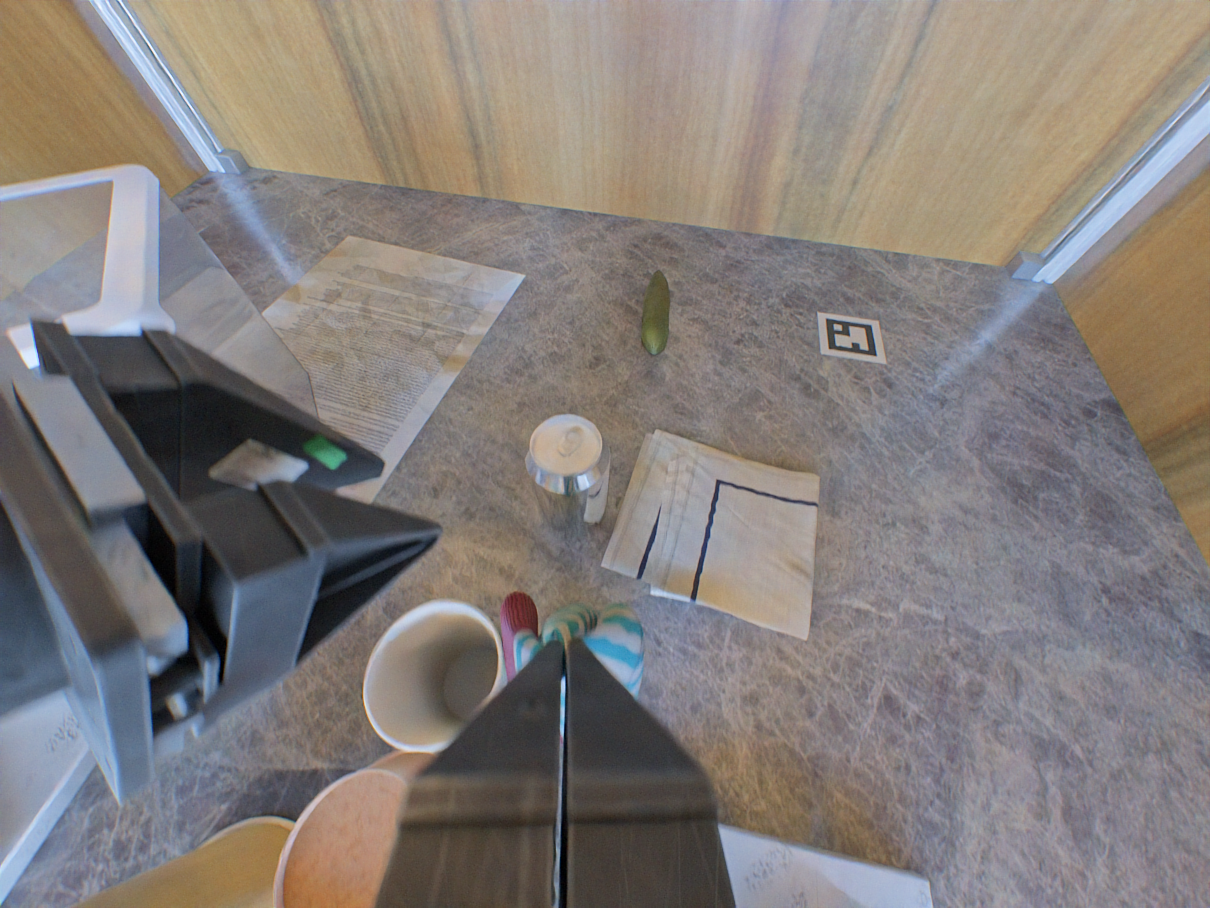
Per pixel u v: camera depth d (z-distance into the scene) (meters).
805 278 0.628
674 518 0.417
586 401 0.497
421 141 0.669
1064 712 0.340
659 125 0.590
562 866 0.080
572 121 0.606
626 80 0.556
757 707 0.338
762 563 0.395
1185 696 0.348
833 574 0.395
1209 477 0.419
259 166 0.759
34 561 0.075
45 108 0.554
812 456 0.464
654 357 0.537
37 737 0.304
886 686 0.348
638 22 0.508
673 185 0.651
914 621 0.375
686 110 0.570
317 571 0.105
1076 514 0.433
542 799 0.069
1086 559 0.408
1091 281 0.575
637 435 0.473
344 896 0.231
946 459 0.465
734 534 0.410
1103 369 0.538
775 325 0.573
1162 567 0.406
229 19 0.585
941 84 0.501
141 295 0.241
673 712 0.335
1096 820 0.305
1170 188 0.499
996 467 0.461
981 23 0.456
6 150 0.529
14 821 0.280
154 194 0.306
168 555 0.090
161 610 0.080
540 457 0.312
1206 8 0.419
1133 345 0.508
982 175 0.565
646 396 0.503
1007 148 0.537
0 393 0.088
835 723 0.333
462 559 0.395
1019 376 0.533
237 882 0.235
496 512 0.421
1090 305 0.570
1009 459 0.467
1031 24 0.450
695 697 0.340
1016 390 0.521
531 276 0.617
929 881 0.286
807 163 0.593
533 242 0.661
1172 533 0.425
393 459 0.450
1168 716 0.340
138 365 0.113
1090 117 0.499
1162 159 0.501
